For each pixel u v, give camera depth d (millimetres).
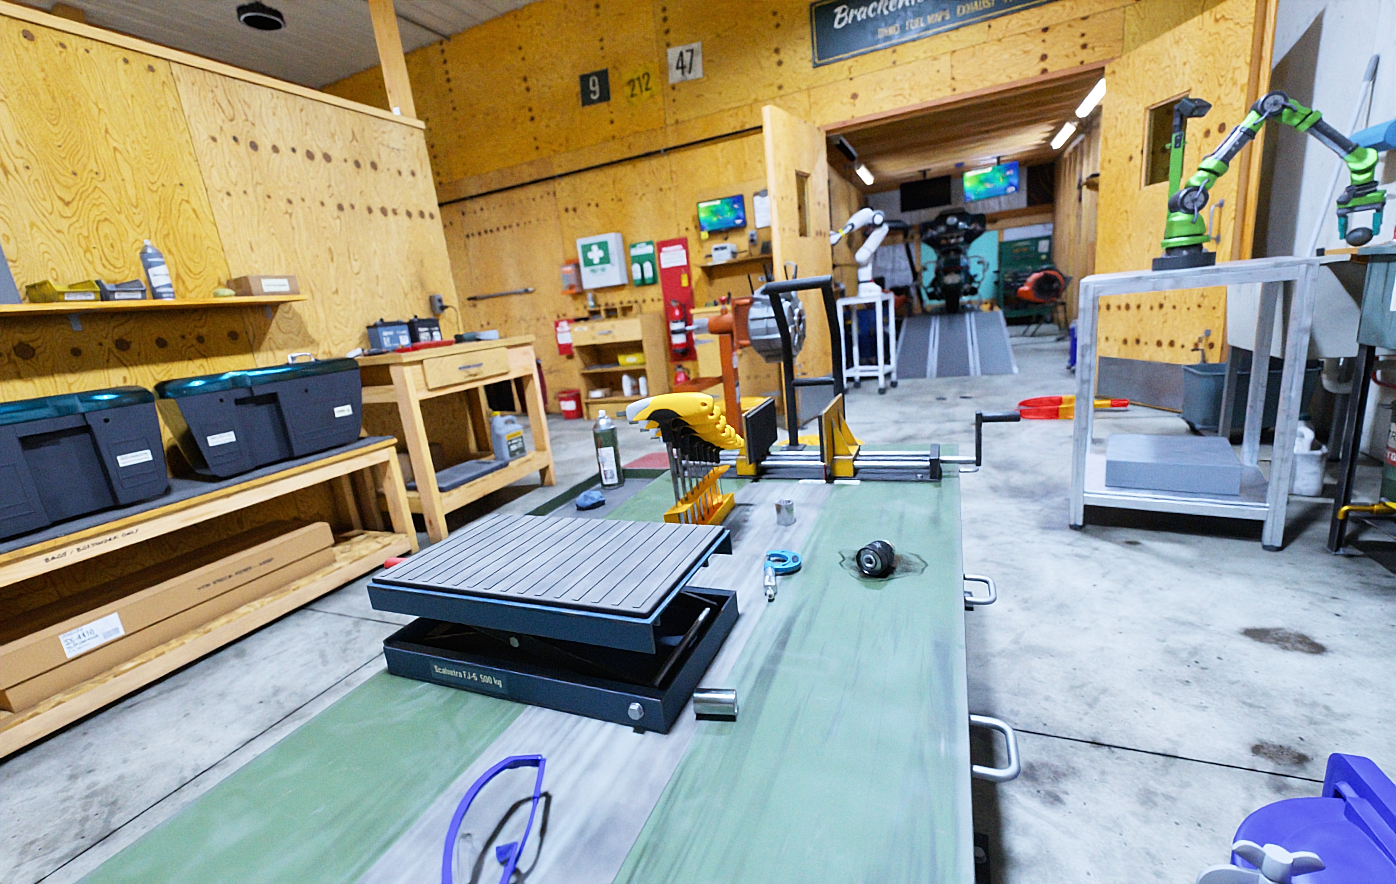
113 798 1370
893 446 1512
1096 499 2091
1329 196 2589
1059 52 3802
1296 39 3008
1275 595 1622
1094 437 3231
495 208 5825
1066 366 5345
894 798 485
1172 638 1494
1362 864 535
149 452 1856
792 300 2416
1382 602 1538
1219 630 1503
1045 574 1872
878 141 6610
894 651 676
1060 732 1238
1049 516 2295
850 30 4220
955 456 1244
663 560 671
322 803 551
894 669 645
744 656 700
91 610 1784
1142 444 2233
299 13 4880
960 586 800
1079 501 2122
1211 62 3032
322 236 2778
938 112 5974
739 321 2527
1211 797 1053
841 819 471
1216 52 3001
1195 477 1977
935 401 4634
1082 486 2105
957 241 8305
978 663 1485
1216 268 1754
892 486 1219
